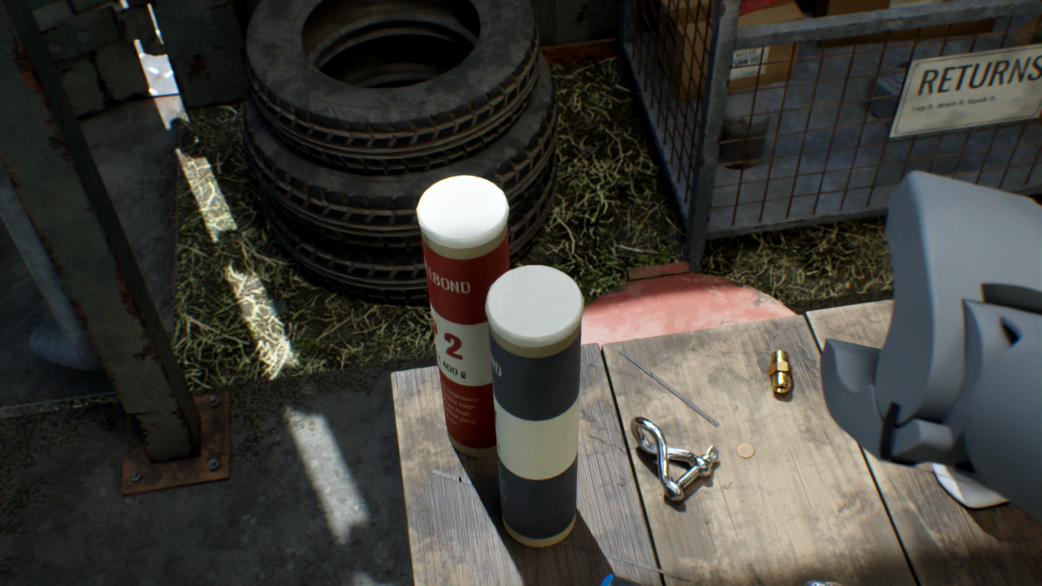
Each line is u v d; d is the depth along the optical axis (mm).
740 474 848
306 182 1880
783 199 2087
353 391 1959
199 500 1832
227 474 1852
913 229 465
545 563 807
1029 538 808
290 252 2093
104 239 1476
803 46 2364
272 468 1866
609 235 2178
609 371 912
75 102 2366
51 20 2243
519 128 1936
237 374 1995
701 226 2021
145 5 2264
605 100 2426
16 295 2119
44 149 1351
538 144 1969
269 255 2171
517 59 1860
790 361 912
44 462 1886
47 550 1783
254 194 2277
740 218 2060
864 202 2076
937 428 428
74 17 2235
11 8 1225
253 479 1853
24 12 1268
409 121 1789
